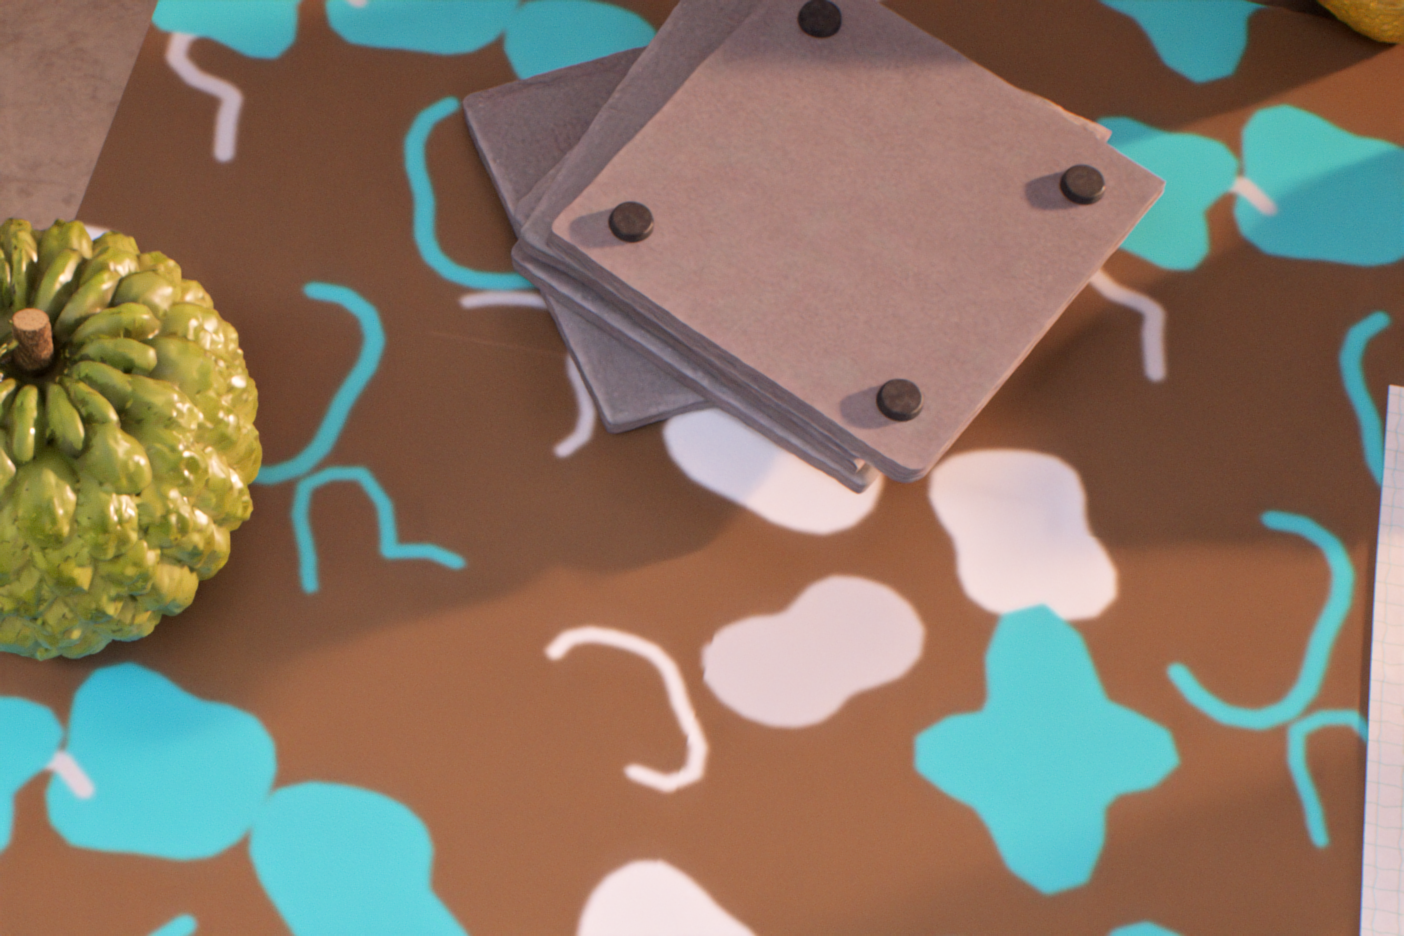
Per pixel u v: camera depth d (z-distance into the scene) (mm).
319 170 687
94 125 695
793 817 616
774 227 634
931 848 613
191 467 576
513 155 679
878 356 622
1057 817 617
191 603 637
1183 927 606
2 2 710
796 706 627
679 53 661
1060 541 646
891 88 651
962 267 632
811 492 650
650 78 657
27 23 708
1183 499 651
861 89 650
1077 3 711
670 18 665
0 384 571
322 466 652
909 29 658
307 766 620
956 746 624
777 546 644
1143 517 649
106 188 684
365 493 649
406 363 664
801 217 636
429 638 634
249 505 608
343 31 705
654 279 628
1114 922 607
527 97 686
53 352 580
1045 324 626
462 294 672
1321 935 606
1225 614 638
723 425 658
